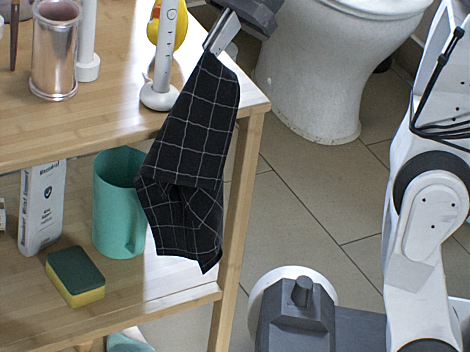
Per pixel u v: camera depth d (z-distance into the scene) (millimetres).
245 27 1817
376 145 3474
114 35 2060
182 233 1939
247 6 1776
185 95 1812
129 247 2129
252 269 2995
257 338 2639
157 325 2801
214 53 1793
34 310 2037
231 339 2801
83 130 1844
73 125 1850
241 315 2866
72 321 2030
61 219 2158
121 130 1858
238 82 1827
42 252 2148
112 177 2197
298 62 3393
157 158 1831
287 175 3306
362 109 3605
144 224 2072
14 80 1918
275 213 3174
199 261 2020
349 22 3147
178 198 1937
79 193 2286
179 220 1942
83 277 2063
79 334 2010
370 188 3315
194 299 2114
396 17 3138
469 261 3140
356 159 3408
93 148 1829
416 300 2294
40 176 2067
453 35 2007
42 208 2105
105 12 2113
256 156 2025
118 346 2447
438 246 2187
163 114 1906
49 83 1873
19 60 1962
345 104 3409
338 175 3339
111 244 2143
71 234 2195
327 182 3308
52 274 2083
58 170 2098
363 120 3562
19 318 2018
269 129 3457
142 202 1958
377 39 3170
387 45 3208
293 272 2675
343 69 3298
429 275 2231
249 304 2707
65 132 1834
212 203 1880
